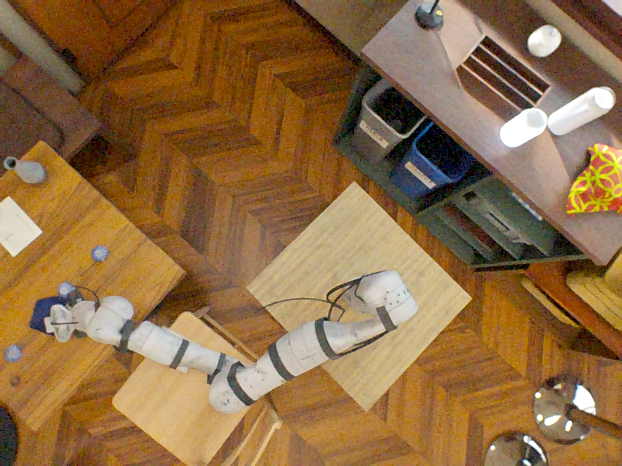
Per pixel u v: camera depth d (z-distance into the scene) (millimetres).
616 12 1057
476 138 1147
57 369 1181
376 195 2039
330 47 2114
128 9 1867
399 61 1160
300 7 2065
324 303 1137
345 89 2093
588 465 1951
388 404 1927
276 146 2037
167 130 2013
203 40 2077
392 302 817
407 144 2008
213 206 1984
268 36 2101
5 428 1800
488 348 1986
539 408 1945
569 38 1206
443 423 1933
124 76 2031
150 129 2009
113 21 1850
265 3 2120
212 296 1935
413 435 1918
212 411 1459
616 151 1147
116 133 1996
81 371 1184
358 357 1126
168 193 1978
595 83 1189
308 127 2058
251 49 2087
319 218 1163
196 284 1937
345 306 1139
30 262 1210
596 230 1138
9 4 1442
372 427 1911
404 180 1845
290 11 2124
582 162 1158
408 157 1636
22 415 1161
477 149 1144
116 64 2036
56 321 987
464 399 1951
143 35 2061
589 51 1194
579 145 1164
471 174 1515
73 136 1551
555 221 1136
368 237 1165
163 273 1230
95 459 1824
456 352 1974
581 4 1098
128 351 933
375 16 1731
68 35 1717
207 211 1980
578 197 1119
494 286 2023
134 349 916
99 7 1735
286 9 2124
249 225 1984
